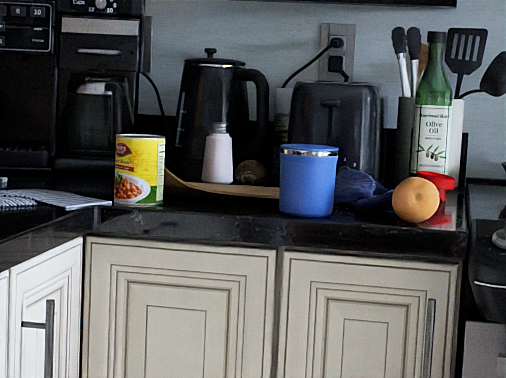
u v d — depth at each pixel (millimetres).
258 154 2271
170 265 1672
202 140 2070
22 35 1982
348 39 2227
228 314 1673
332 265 1624
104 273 1693
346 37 2229
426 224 1617
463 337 1617
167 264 1672
